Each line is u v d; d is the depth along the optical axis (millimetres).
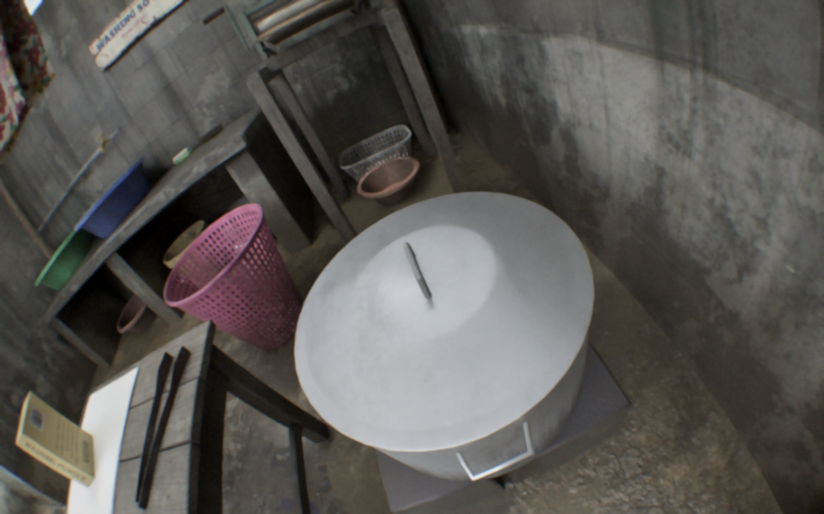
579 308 347
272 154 1438
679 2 259
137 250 1345
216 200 1775
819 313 224
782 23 136
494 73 969
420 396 335
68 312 1331
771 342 334
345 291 474
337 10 1101
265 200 1306
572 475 565
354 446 779
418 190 1501
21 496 756
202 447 414
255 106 1533
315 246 1490
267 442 860
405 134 1754
